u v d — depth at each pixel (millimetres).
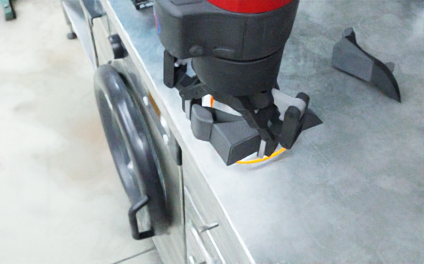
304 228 700
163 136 1000
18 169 1867
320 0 1024
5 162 1886
